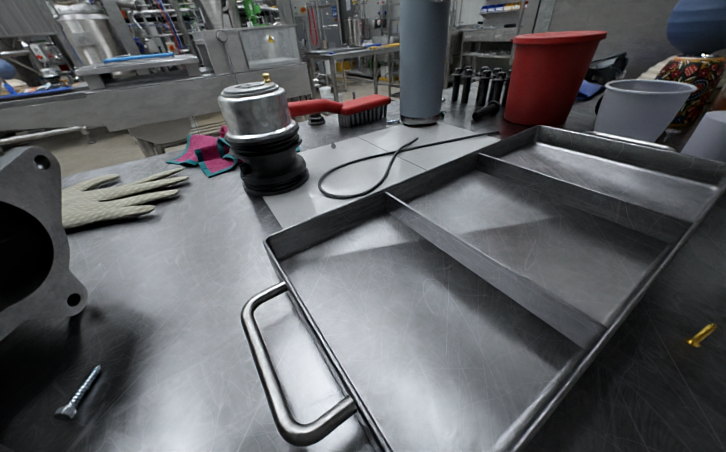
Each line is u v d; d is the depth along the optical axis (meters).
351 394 0.124
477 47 4.661
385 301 0.195
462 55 4.546
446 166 0.316
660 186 0.291
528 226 0.252
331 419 0.119
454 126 0.506
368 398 0.145
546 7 0.881
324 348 0.142
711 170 0.277
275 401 0.127
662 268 0.168
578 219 0.255
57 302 0.194
